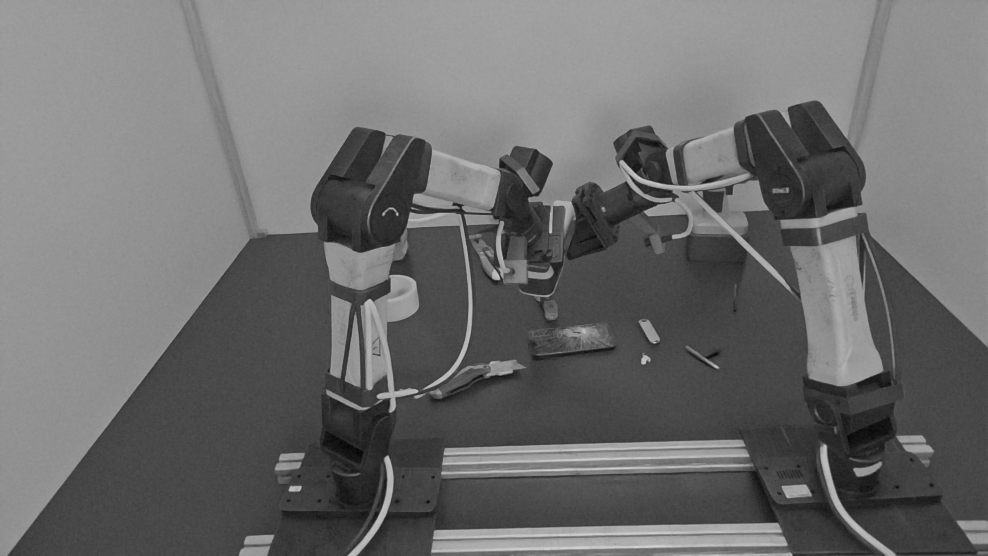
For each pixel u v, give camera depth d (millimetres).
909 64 1255
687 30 1359
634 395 1029
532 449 903
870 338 747
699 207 1559
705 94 1424
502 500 869
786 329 1151
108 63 1095
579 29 1362
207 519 875
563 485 884
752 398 1006
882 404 739
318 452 917
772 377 1045
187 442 1005
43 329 924
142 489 929
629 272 1353
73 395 977
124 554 837
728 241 1339
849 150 730
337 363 758
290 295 1363
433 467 878
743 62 1389
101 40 1080
